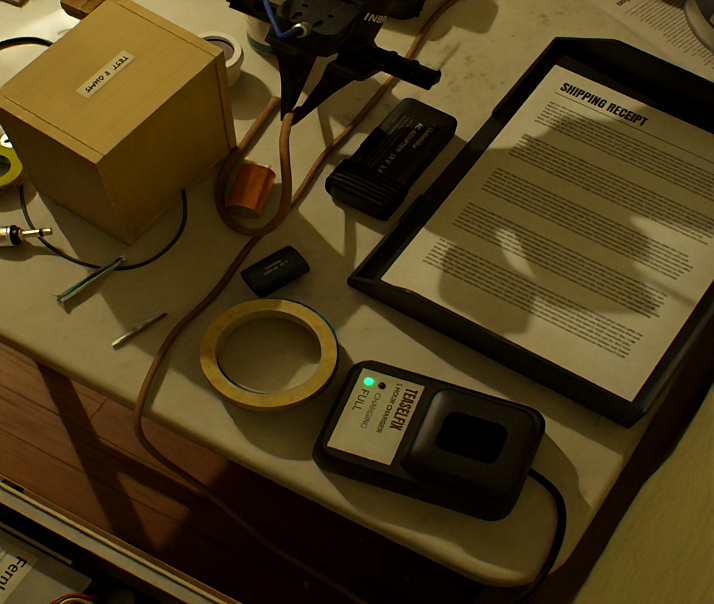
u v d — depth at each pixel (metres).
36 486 1.650
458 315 0.947
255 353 0.994
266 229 1.010
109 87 0.908
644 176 1.068
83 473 1.660
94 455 1.673
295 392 0.935
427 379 0.937
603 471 0.946
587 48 1.108
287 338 1.000
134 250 1.039
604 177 1.067
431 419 0.895
